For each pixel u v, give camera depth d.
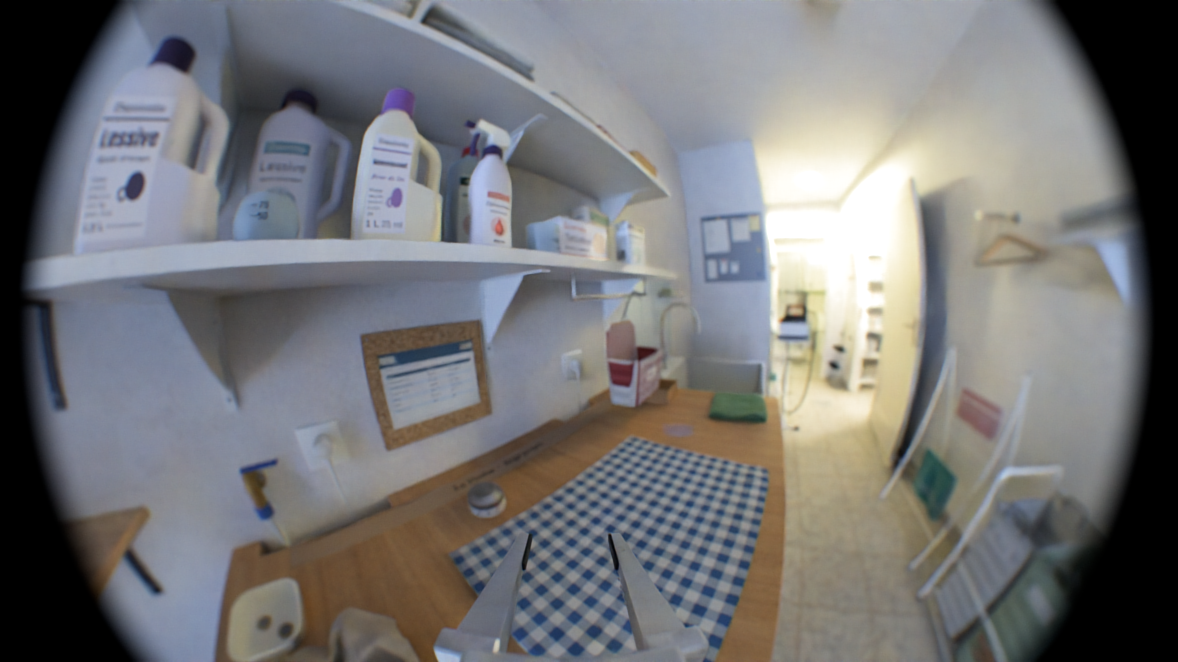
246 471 0.142
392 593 0.165
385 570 0.196
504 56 0.315
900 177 0.913
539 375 0.717
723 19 0.579
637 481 0.448
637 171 0.684
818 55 0.579
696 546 0.268
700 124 1.479
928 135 0.497
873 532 0.568
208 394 0.122
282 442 0.214
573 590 0.219
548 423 0.731
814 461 1.294
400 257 0.214
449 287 0.498
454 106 0.332
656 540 0.295
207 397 0.119
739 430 0.581
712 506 0.343
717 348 1.994
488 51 0.284
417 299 0.441
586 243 0.549
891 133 0.829
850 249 2.172
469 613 0.058
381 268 0.235
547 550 0.288
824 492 0.987
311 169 0.189
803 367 3.307
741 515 0.305
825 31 0.433
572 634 0.156
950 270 0.590
